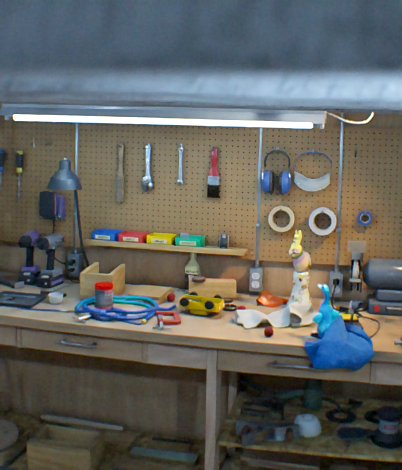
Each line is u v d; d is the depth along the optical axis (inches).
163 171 117.86
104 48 13.92
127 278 121.03
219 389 98.32
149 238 114.63
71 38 14.05
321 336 91.47
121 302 107.53
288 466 108.83
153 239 114.49
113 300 107.50
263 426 97.58
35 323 97.41
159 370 120.60
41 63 14.21
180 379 119.92
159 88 32.28
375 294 110.04
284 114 92.81
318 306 109.34
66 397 124.39
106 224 120.25
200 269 115.66
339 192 112.17
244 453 110.38
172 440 117.97
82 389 123.68
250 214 115.26
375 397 113.42
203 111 95.07
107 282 106.39
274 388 116.71
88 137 120.26
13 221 123.76
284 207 112.79
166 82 32.21
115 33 13.86
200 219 116.94
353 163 111.67
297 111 92.64
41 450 103.91
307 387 108.95
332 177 112.41
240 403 111.03
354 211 111.93
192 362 96.35
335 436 99.25
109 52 13.90
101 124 119.70
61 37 14.10
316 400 108.63
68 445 103.84
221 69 13.53
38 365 125.22
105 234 116.10
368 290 113.01
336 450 94.73
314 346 88.90
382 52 12.86
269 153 112.18
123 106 89.75
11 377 126.47
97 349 99.08
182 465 109.44
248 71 13.46
